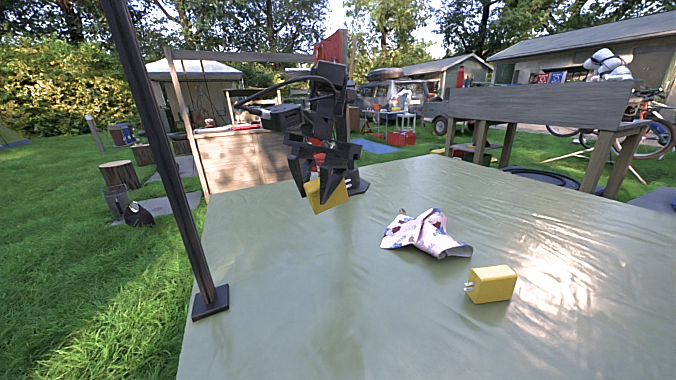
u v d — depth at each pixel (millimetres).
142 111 305
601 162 1718
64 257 1763
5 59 8021
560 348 344
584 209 727
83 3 10509
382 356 343
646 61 7744
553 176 2452
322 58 1951
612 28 7421
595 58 1850
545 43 8697
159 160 329
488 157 2913
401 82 7525
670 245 552
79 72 8683
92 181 3485
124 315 1245
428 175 1072
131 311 1266
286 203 847
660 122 2577
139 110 303
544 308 407
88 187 3178
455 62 12122
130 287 1465
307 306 429
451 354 342
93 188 3142
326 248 590
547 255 535
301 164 2911
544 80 1981
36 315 1301
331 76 363
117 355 1092
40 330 1195
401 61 20184
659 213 688
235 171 2614
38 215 2429
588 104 1715
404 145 5046
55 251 1761
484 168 1137
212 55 2199
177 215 361
